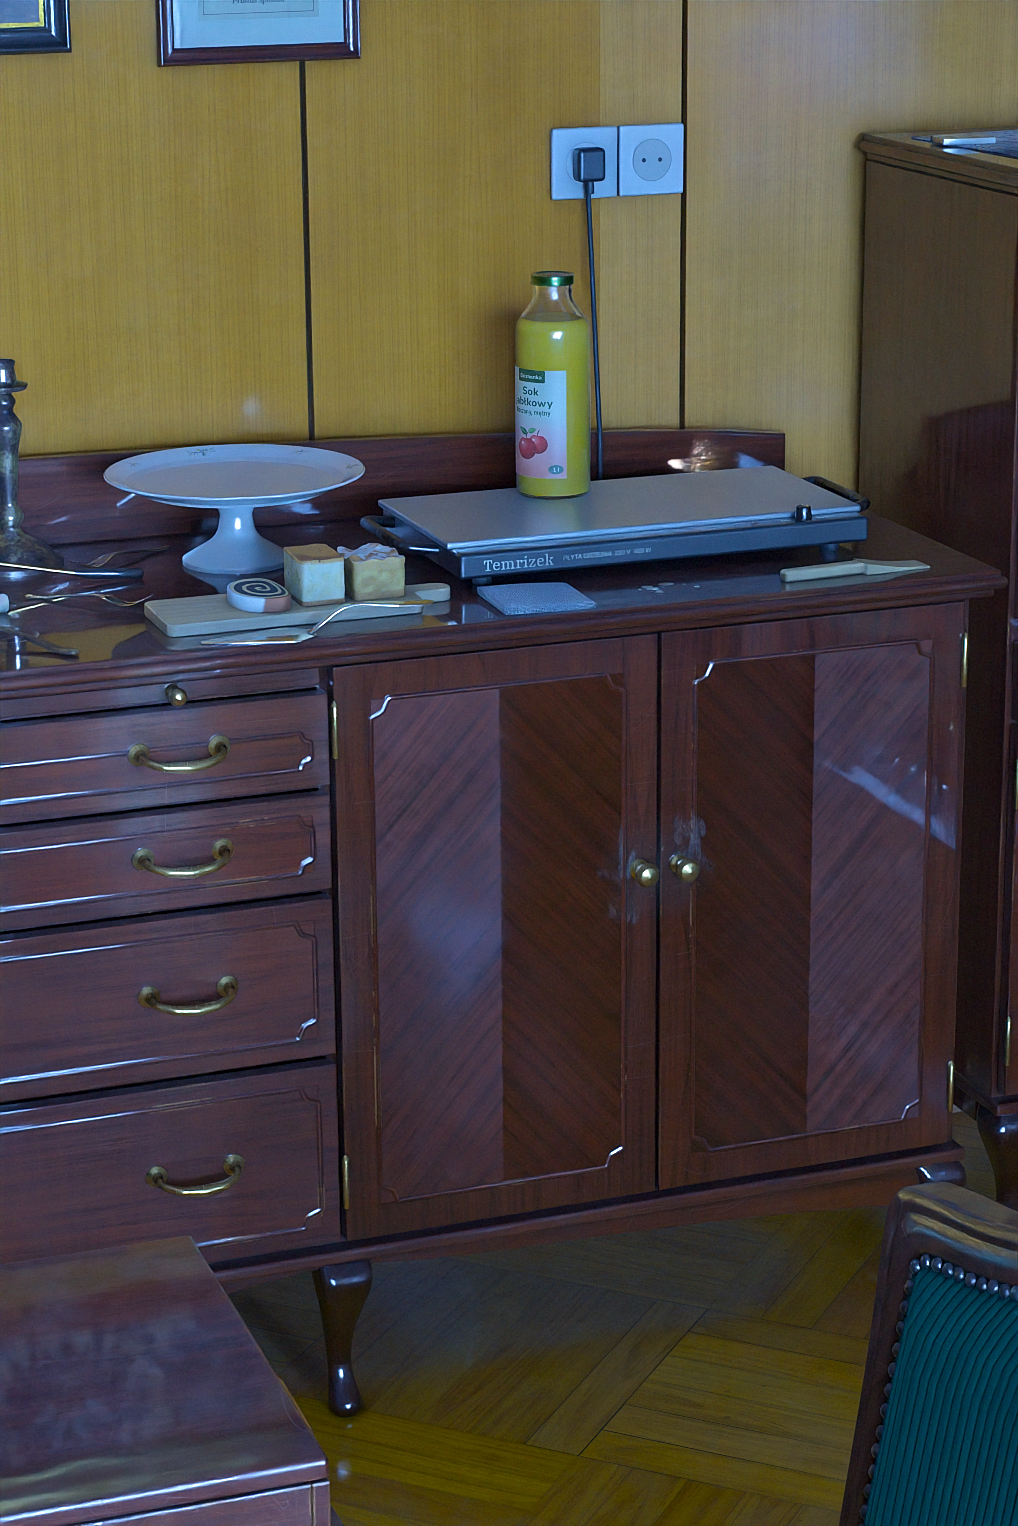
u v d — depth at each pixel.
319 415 3.940
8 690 3.306
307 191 3.864
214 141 3.807
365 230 3.899
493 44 3.892
